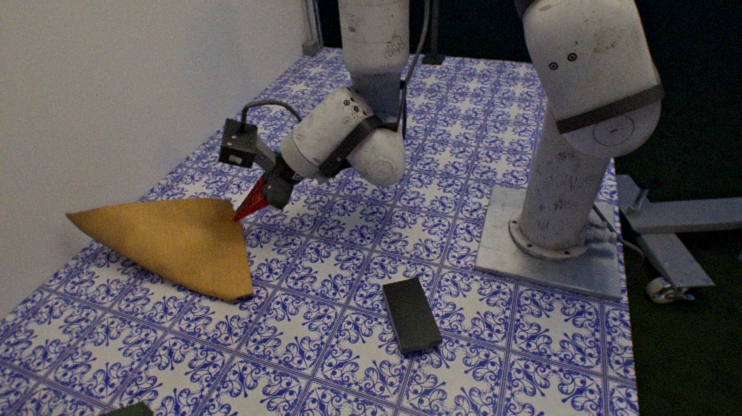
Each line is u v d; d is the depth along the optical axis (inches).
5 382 22.51
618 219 28.57
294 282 26.33
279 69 49.06
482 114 39.98
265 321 24.33
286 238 29.27
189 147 37.75
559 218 24.04
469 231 28.64
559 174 22.31
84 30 27.05
